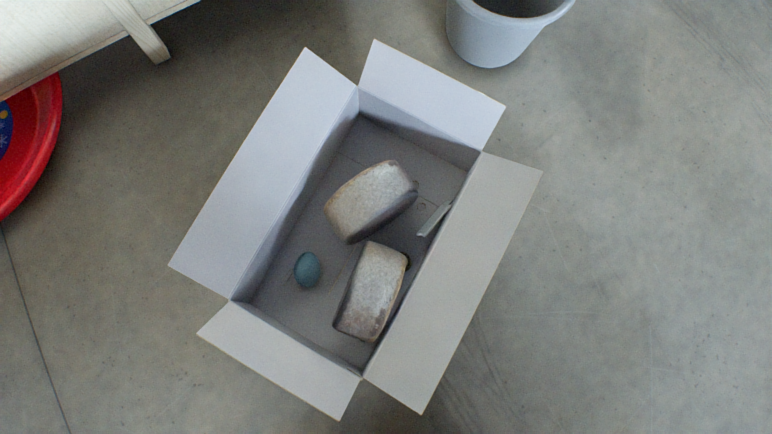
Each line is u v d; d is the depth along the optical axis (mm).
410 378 874
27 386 1056
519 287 1101
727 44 1233
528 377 1060
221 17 1249
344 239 998
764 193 1144
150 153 1172
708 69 1216
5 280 1108
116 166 1166
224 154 1170
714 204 1139
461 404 1049
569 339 1076
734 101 1197
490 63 1139
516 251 1118
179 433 1037
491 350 1072
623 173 1156
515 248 1119
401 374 883
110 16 999
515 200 930
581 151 1168
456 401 1050
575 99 1196
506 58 1117
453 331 878
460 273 916
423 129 1060
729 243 1118
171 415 1045
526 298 1096
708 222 1130
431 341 887
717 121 1185
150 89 1208
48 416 1043
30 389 1055
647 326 1080
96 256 1120
